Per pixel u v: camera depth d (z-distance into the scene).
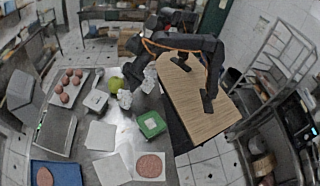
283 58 1.005
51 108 0.461
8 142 0.558
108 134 0.465
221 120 0.682
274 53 1.144
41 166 0.256
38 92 0.825
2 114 0.434
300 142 0.459
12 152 0.524
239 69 1.888
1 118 0.407
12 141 0.616
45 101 0.472
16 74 0.548
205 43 0.412
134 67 0.451
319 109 0.472
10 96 0.437
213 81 0.589
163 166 0.426
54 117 0.388
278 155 0.936
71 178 0.288
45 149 0.301
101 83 0.655
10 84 0.450
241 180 1.037
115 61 2.149
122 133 0.493
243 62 1.780
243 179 1.045
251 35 1.517
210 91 0.639
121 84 0.584
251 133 1.319
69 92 0.556
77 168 0.327
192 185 1.005
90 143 0.415
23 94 0.572
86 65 1.938
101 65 2.009
